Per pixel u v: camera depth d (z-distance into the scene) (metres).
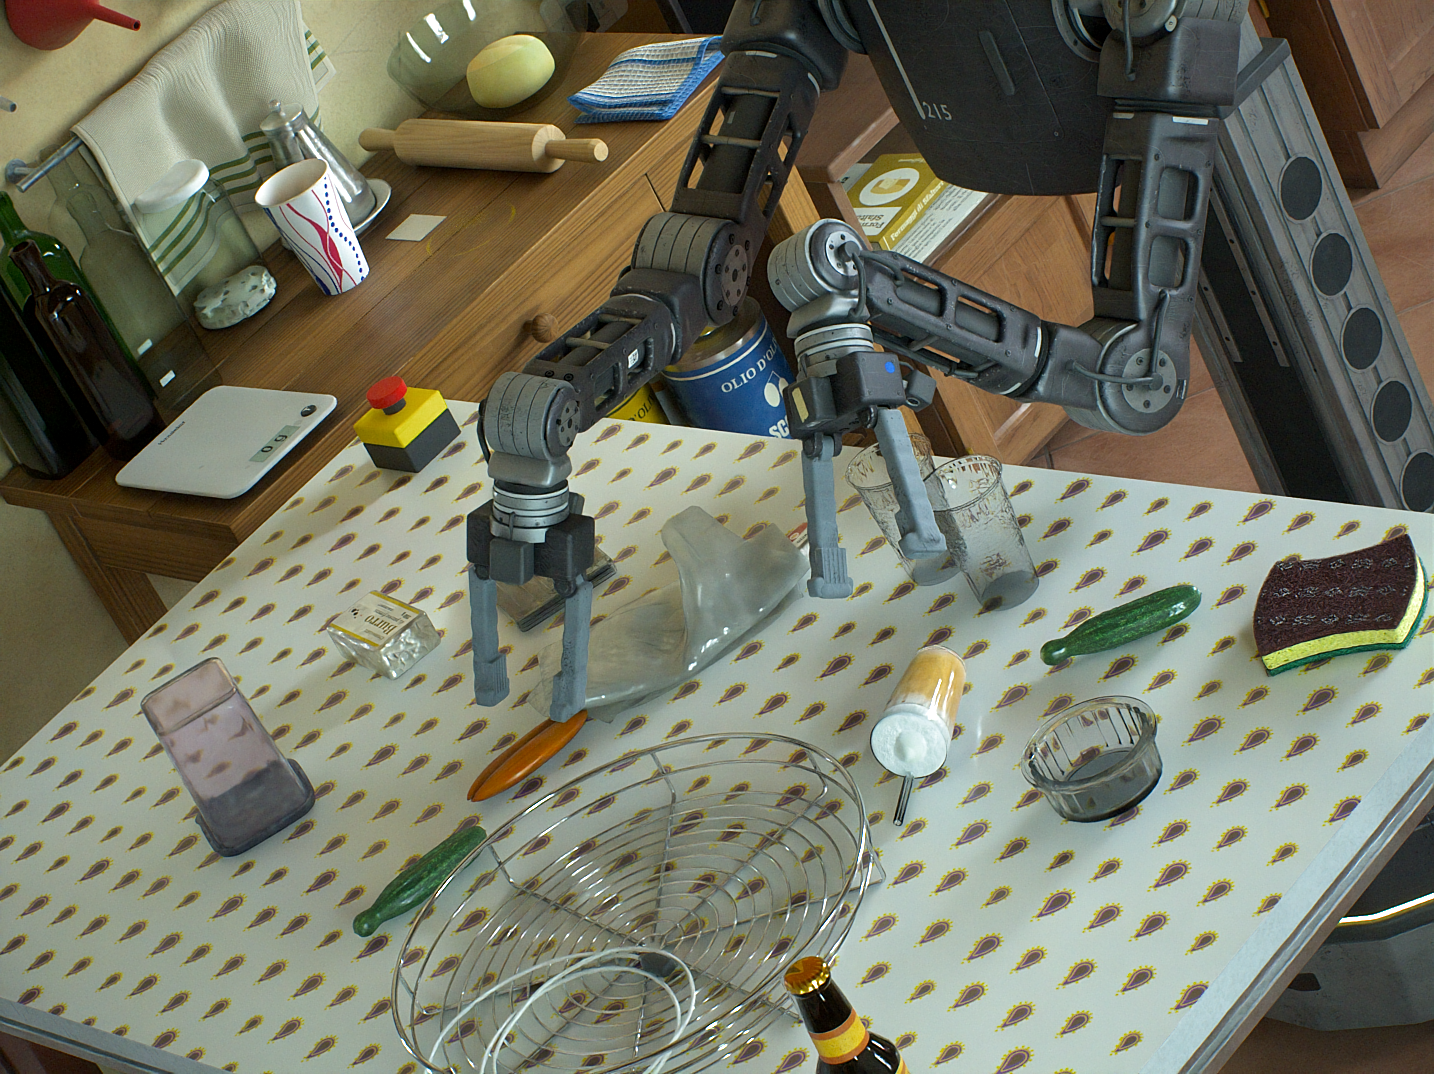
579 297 4.438
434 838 3.449
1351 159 5.357
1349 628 3.099
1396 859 3.843
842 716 3.338
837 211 4.751
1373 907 3.871
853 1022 2.687
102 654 4.576
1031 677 3.269
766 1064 3.002
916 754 3.189
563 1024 3.143
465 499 3.923
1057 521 3.443
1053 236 4.976
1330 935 3.905
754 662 3.463
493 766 3.463
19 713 4.509
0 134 4.414
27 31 4.386
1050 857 3.062
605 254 4.457
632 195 4.475
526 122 4.636
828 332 3.254
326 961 3.364
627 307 3.499
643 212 4.488
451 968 3.278
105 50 4.495
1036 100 3.543
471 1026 3.200
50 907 3.624
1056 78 3.519
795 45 3.675
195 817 3.646
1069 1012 2.903
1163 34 3.384
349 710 3.686
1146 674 3.205
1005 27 3.505
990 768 3.190
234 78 4.562
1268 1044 4.067
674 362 3.538
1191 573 3.294
